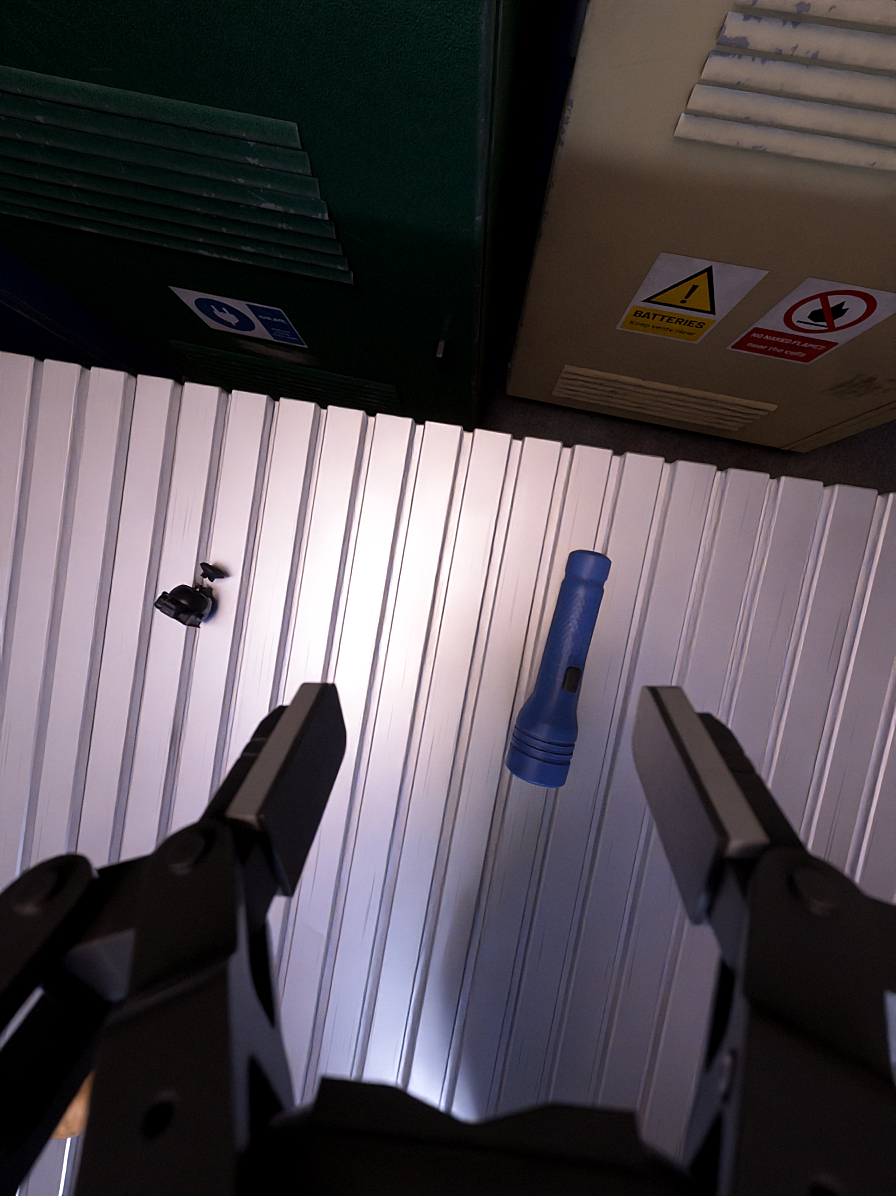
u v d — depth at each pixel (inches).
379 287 19.48
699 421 36.17
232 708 15.04
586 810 14.09
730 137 15.09
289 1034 15.03
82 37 11.75
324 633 14.25
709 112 14.45
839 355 24.97
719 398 31.91
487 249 17.06
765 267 20.18
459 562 13.89
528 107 20.92
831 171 15.67
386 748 14.33
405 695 14.21
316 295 21.20
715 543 13.44
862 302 20.98
